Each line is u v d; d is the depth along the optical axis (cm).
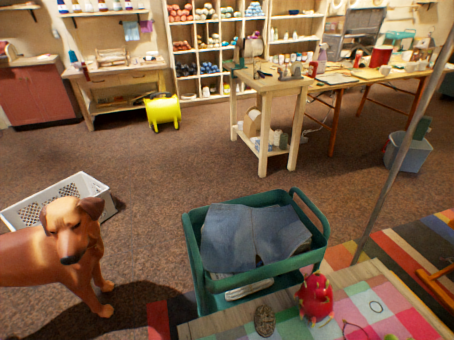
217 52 375.8
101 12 313.6
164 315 136.3
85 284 112.5
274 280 107.4
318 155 264.4
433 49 246.3
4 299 147.2
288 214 96.0
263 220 94.1
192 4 321.1
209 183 231.6
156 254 169.2
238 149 281.0
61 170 259.1
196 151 280.8
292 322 61.6
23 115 329.6
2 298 147.8
